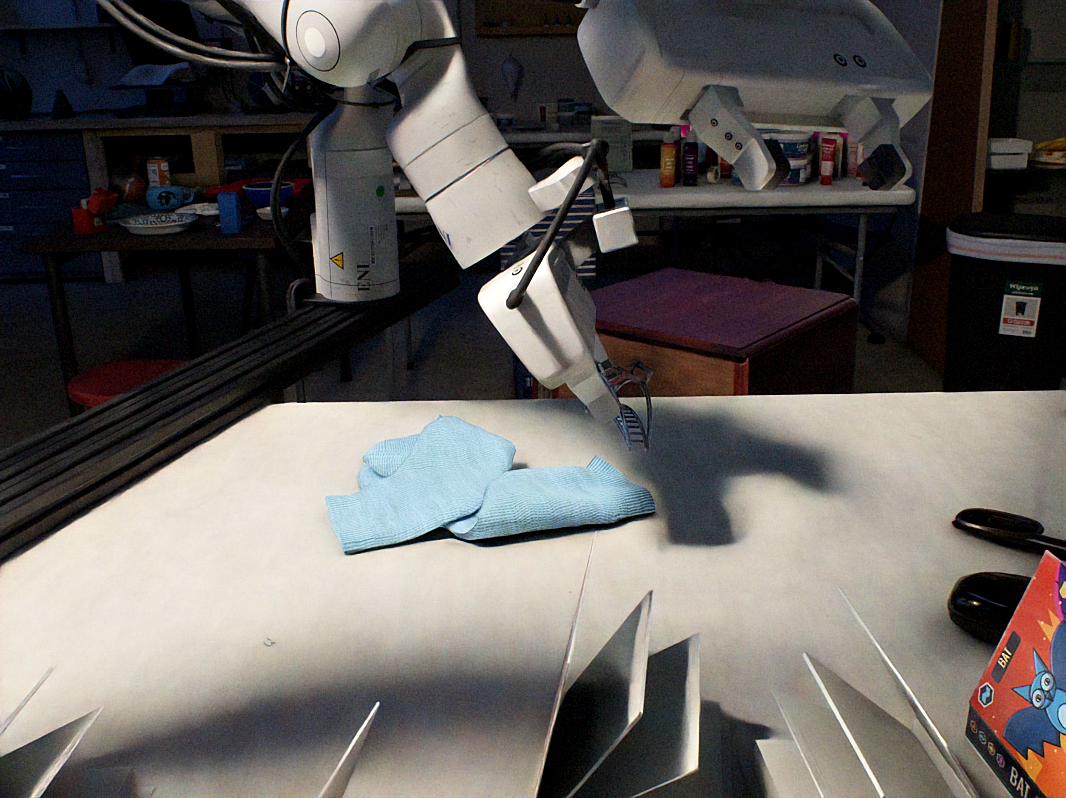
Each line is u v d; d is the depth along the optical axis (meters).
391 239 1.190
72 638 0.598
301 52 0.654
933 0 3.754
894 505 0.747
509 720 0.522
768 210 3.211
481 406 0.956
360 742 0.370
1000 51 3.631
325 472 0.819
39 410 3.574
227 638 0.597
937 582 0.643
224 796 0.473
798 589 0.638
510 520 0.694
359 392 3.699
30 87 5.201
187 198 3.241
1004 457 0.825
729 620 0.607
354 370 3.939
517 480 0.733
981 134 3.424
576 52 5.649
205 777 0.485
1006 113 3.814
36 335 4.473
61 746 0.438
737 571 0.661
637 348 1.874
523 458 0.839
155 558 0.689
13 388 3.803
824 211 3.213
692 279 2.168
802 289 2.073
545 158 0.737
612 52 0.462
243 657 0.578
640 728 0.454
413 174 0.678
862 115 0.528
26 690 0.551
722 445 0.859
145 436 0.818
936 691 0.538
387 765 0.491
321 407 0.960
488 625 0.606
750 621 0.605
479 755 0.497
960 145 3.564
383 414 0.940
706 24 0.474
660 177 3.294
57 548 0.704
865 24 0.548
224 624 0.611
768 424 0.902
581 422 0.914
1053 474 0.793
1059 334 3.177
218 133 3.508
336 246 1.168
